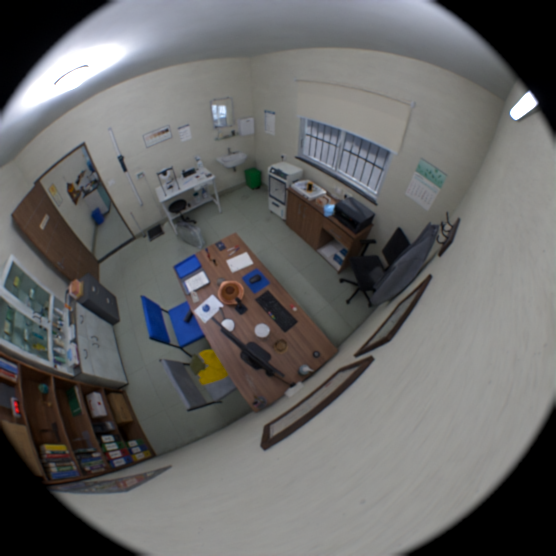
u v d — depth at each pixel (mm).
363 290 1913
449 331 159
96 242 3075
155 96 1560
